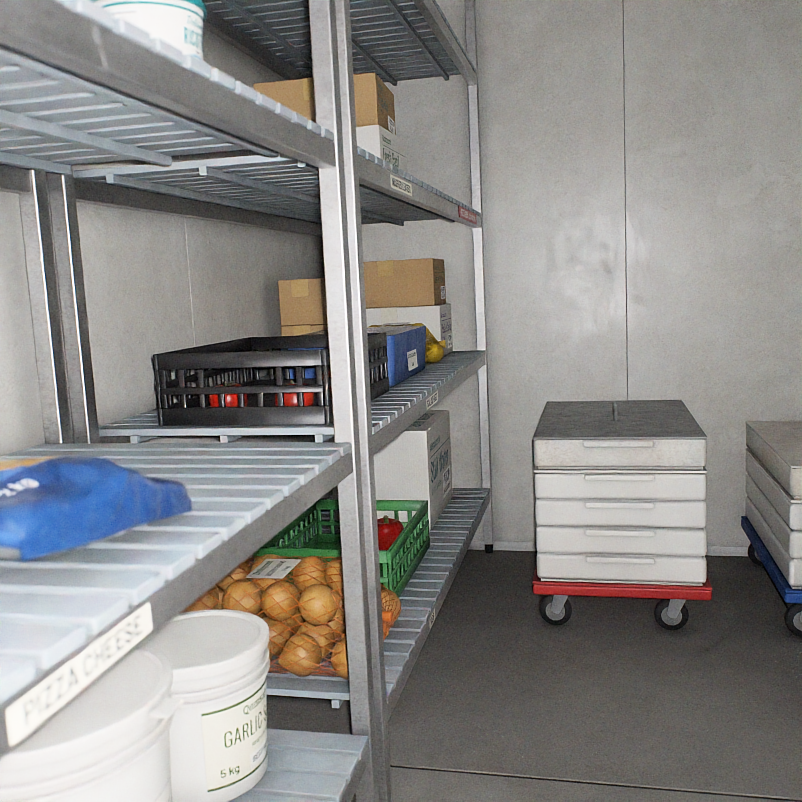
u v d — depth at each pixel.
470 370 2.309
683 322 2.534
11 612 0.590
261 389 1.351
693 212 2.484
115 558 0.701
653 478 1.969
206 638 1.136
